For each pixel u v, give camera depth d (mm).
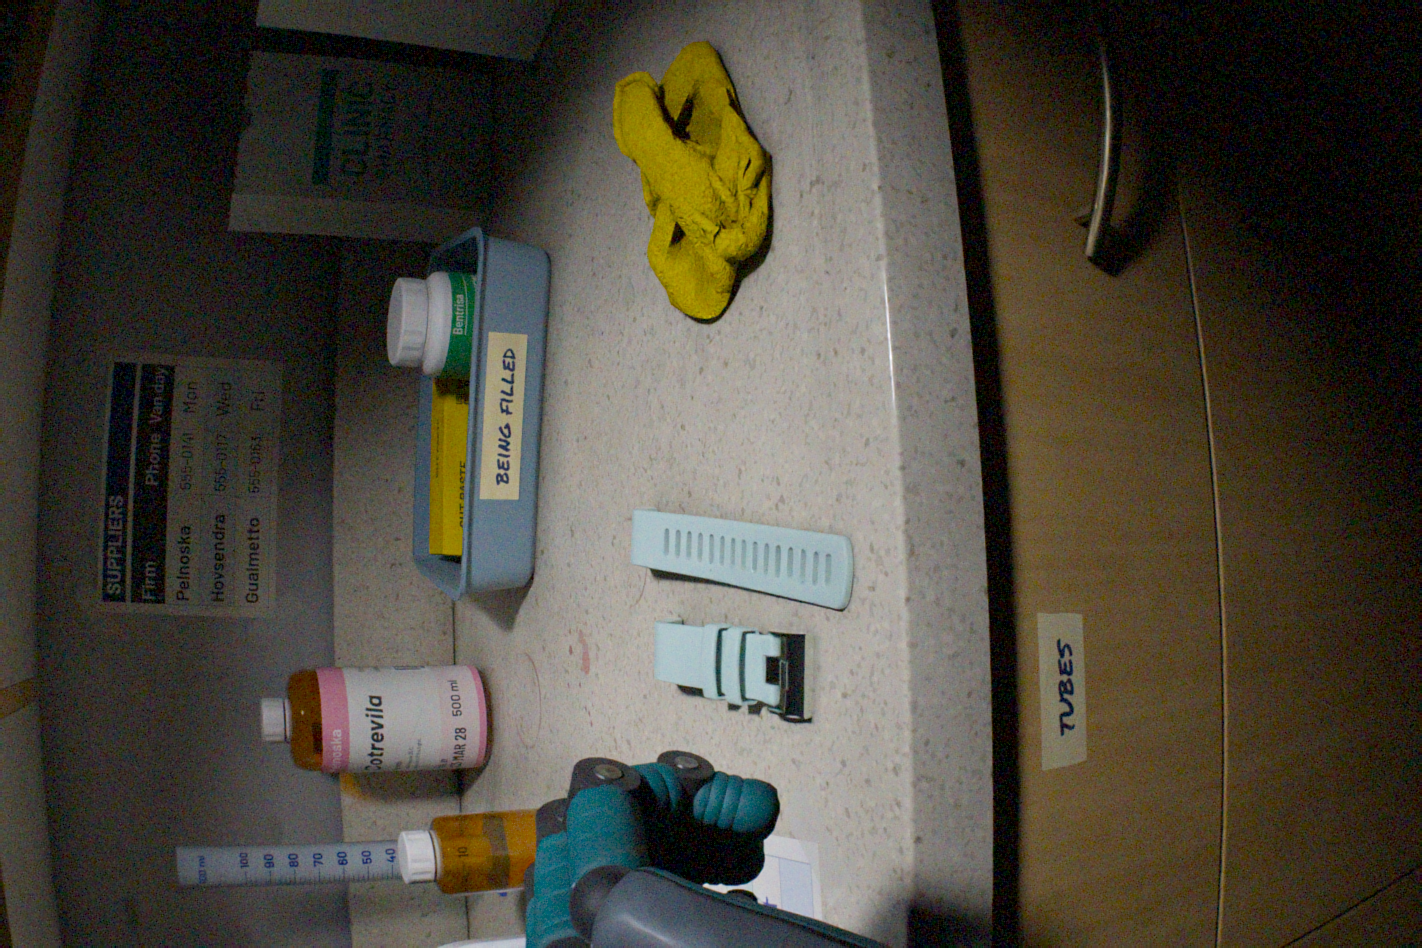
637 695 518
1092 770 377
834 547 362
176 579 785
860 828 346
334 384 853
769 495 410
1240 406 448
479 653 788
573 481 608
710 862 241
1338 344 502
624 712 532
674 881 168
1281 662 441
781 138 408
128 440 781
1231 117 485
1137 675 394
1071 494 389
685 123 470
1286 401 468
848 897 349
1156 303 429
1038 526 379
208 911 754
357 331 856
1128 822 383
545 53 699
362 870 684
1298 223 462
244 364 832
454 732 735
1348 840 459
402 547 850
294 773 805
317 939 789
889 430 342
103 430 773
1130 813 384
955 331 357
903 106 362
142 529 778
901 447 340
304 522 840
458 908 824
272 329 847
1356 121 511
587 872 176
